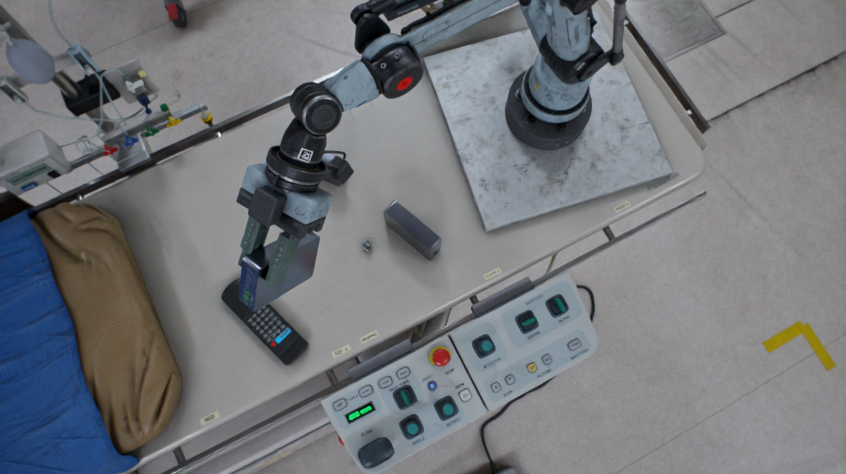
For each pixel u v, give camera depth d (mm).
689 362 1888
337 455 1796
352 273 1133
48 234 1075
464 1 750
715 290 1955
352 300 1118
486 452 1776
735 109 2141
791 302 1947
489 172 1176
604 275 1964
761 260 1986
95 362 1005
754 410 1849
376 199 1175
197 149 1199
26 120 2088
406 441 1054
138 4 2228
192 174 1183
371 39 708
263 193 700
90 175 2034
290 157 702
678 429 1831
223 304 1112
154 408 994
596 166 1183
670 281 1961
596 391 1860
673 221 2020
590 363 1883
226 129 1254
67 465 954
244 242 763
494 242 1154
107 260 1056
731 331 1918
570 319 1112
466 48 1253
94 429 966
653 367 1883
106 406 988
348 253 1143
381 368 1096
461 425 1065
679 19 2244
